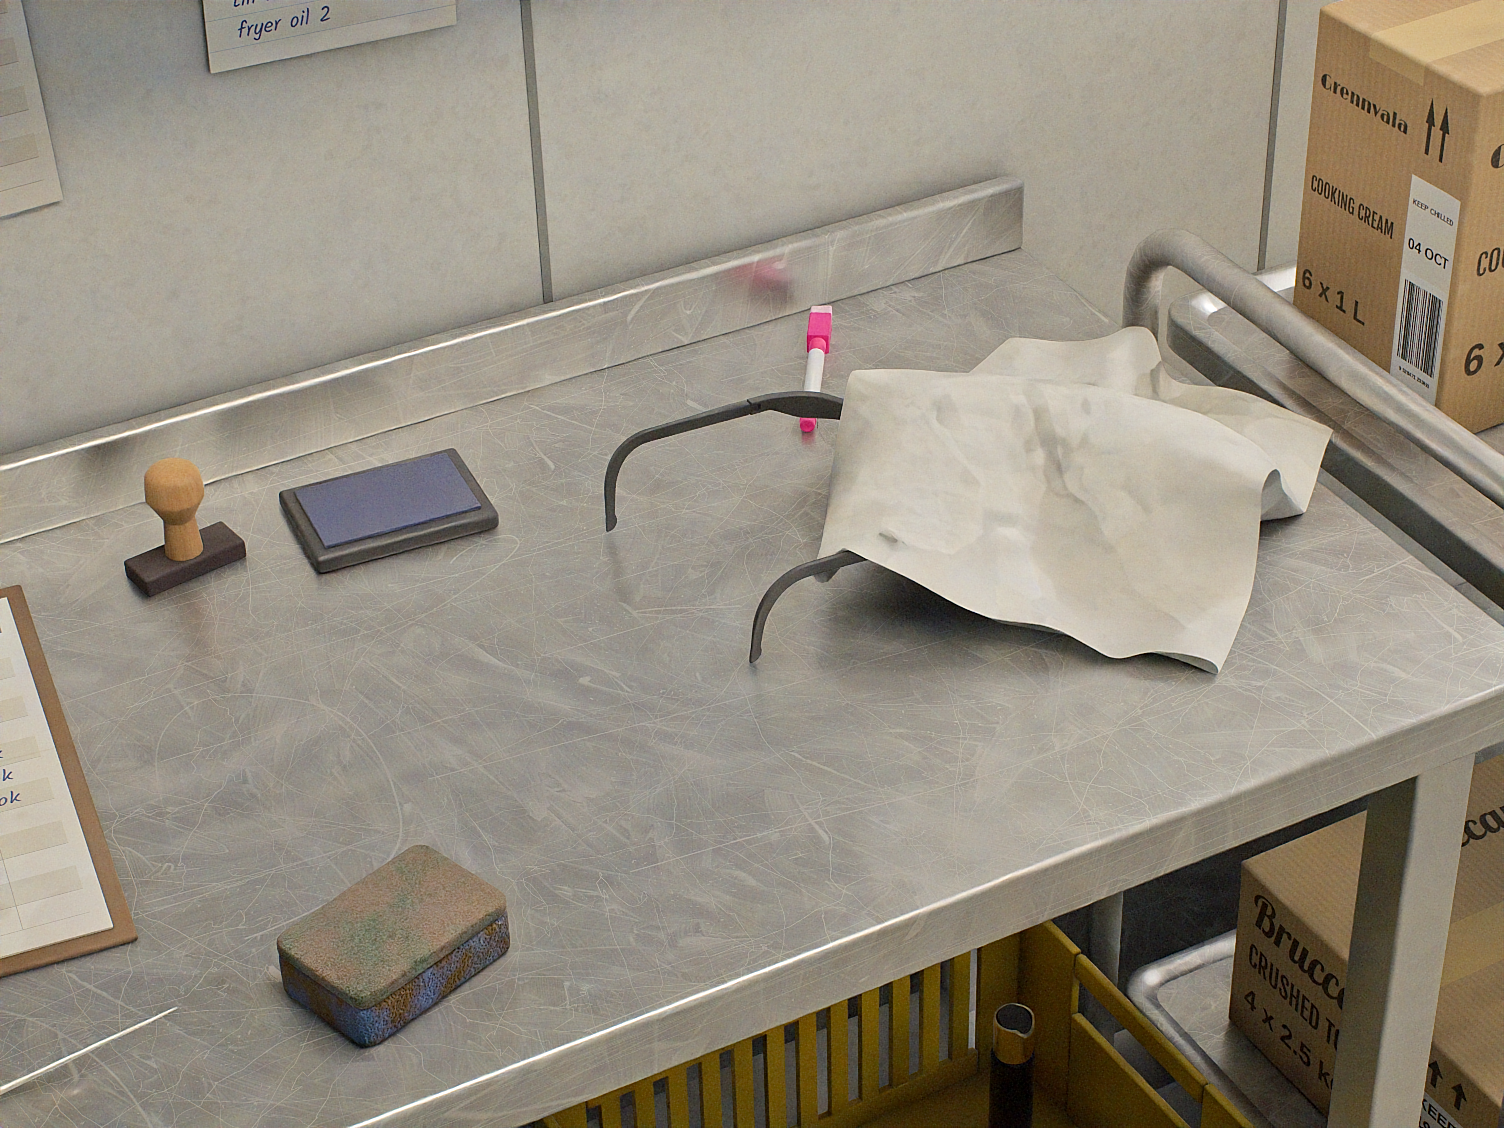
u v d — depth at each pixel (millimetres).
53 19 1552
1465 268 1735
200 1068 1322
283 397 1714
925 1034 2111
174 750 1513
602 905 1406
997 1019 2028
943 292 1884
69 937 1389
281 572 1644
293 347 1728
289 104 1645
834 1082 2085
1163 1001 2297
